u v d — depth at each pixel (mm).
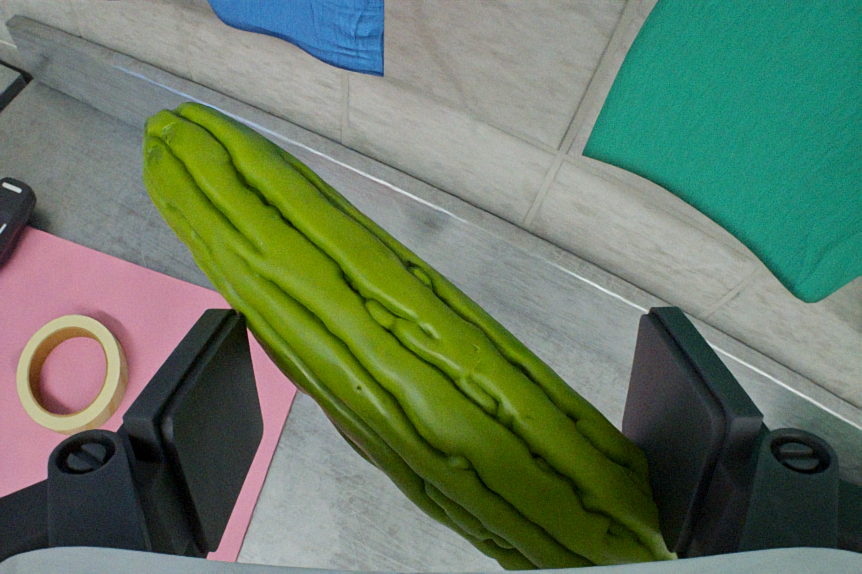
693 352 89
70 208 485
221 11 223
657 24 148
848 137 141
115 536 57
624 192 347
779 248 186
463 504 96
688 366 88
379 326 100
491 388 97
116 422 407
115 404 405
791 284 189
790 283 189
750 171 176
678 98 167
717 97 160
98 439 75
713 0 133
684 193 200
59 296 444
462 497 95
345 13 195
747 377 404
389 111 386
